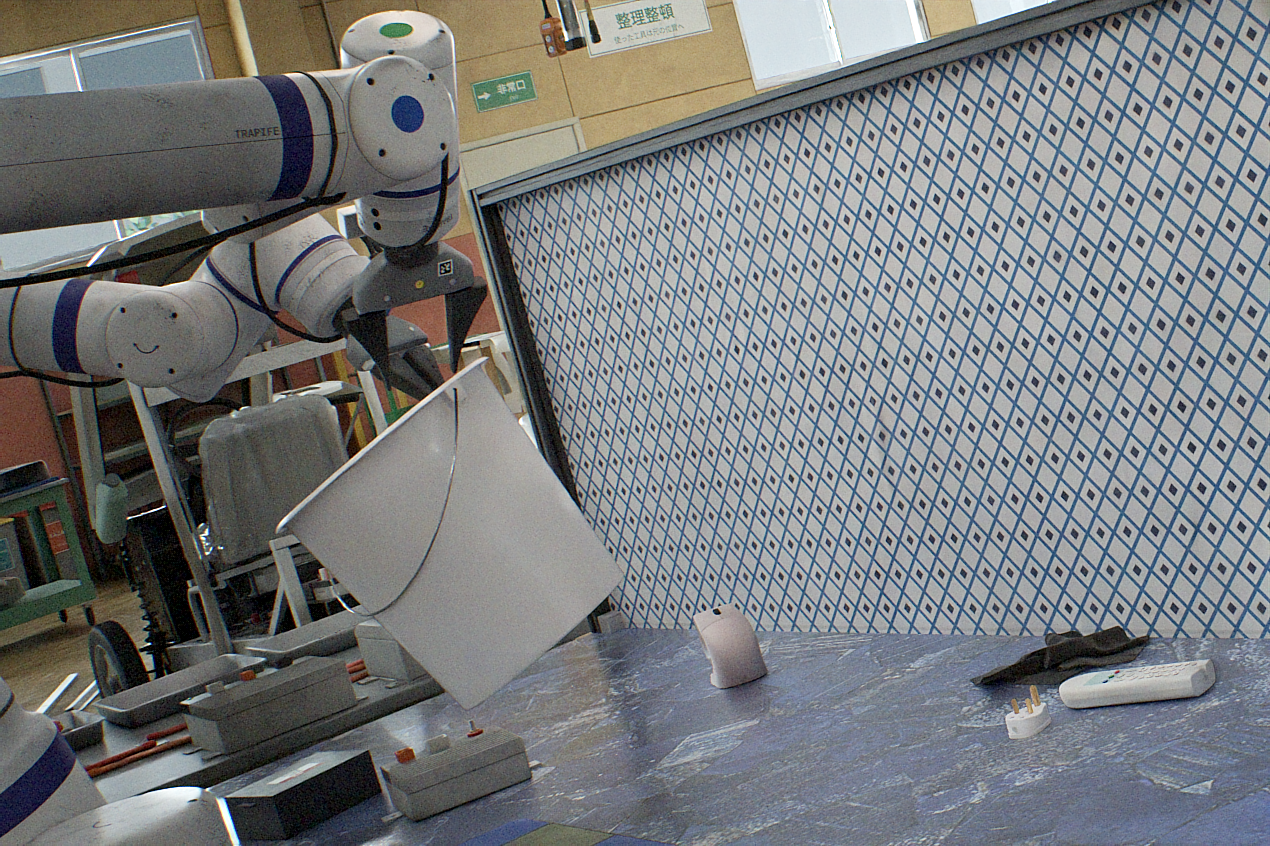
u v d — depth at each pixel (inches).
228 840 59.79
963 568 105.71
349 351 89.48
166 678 147.54
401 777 97.45
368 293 78.33
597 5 637.16
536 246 126.52
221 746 121.99
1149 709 86.24
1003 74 94.14
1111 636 96.90
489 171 612.56
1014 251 96.78
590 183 120.37
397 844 93.94
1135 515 95.92
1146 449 94.26
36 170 58.46
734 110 106.78
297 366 572.33
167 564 295.30
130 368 84.68
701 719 103.31
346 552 82.67
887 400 106.32
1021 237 96.20
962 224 98.77
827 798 85.18
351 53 72.94
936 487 105.46
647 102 646.79
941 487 105.18
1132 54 88.41
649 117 646.77
